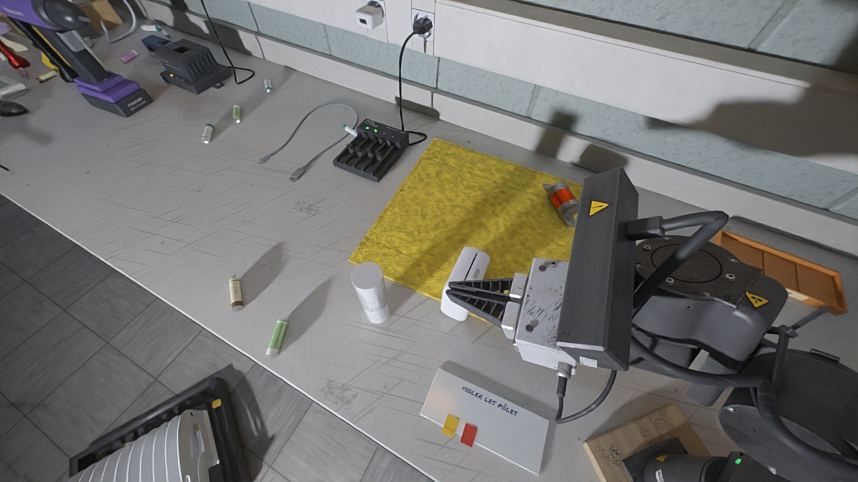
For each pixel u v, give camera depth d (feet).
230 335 1.416
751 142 1.457
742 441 0.646
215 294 1.526
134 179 1.941
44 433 3.639
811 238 1.749
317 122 2.304
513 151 2.171
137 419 3.733
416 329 1.450
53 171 1.963
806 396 0.565
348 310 1.495
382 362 1.365
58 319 4.386
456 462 1.170
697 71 1.355
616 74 1.504
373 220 1.804
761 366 0.650
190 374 4.022
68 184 1.905
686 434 1.205
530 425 1.235
